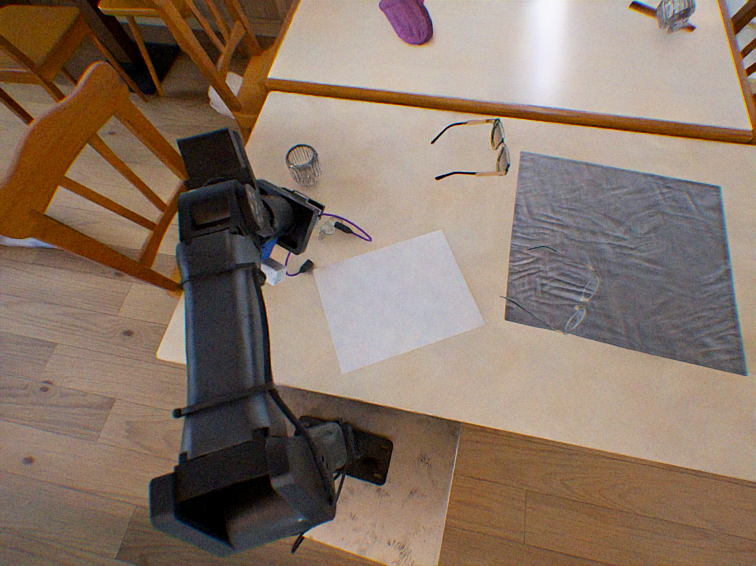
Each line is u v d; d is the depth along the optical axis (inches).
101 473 47.95
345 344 23.83
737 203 26.98
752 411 21.40
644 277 24.91
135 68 77.38
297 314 24.79
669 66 32.14
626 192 27.68
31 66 53.12
